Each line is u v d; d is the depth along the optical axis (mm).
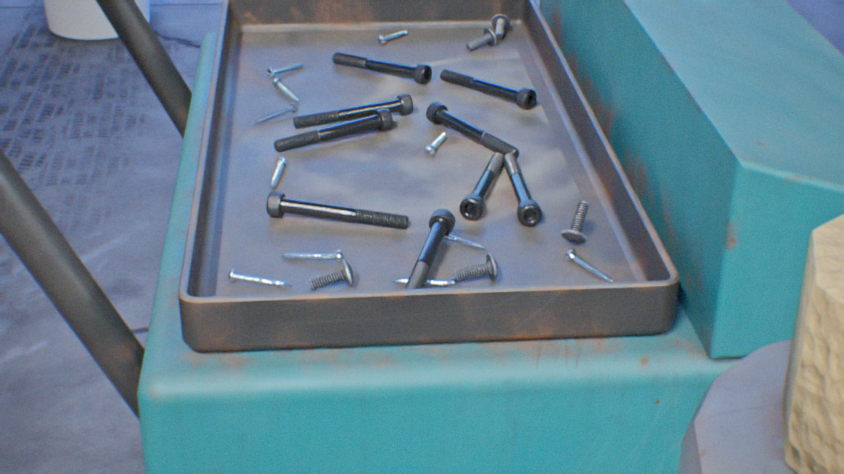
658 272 625
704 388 599
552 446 607
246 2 963
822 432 149
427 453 602
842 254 151
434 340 599
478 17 984
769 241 566
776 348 180
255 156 773
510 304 592
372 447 598
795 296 581
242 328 585
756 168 550
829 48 783
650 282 596
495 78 890
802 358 150
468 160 771
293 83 877
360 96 858
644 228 649
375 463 602
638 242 662
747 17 791
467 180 747
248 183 740
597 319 600
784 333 589
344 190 734
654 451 614
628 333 607
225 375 581
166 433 584
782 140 589
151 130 2831
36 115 2897
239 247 673
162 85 926
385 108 804
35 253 601
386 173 754
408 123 819
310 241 680
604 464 615
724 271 572
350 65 901
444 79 879
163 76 924
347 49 937
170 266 667
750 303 580
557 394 593
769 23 795
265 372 583
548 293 591
